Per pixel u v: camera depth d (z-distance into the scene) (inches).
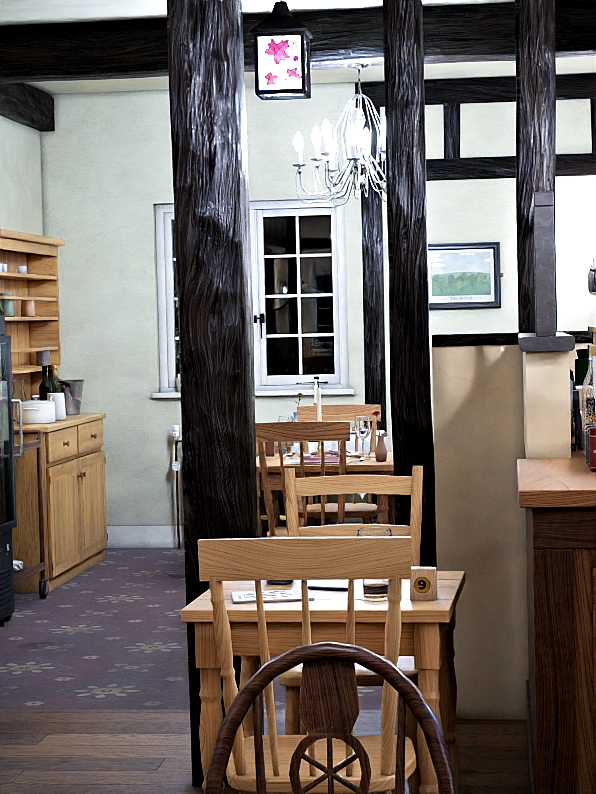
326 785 143.55
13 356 403.22
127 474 437.82
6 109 395.32
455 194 425.39
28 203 424.11
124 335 436.28
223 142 206.18
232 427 208.01
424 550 242.74
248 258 211.66
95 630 321.08
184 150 206.75
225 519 208.71
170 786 211.44
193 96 206.29
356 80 423.89
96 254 436.15
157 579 383.40
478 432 240.91
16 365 405.53
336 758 150.37
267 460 332.13
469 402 240.86
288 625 161.51
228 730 99.67
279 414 432.77
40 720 248.66
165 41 331.11
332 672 100.37
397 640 141.70
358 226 428.42
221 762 99.52
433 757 98.86
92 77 338.23
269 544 140.75
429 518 242.50
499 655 241.99
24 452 366.50
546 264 193.28
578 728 162.12
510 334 239.43
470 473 241.29
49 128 431.81
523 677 241.75
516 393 240.08
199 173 206.70
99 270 436.25
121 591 367.37
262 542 140.87
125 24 331.83
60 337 438.16
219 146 206.26
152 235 434.32
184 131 206.63
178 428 432.22
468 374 240.70
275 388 435.37
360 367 429.95
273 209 434.20
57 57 333.77
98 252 436.07
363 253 428.26
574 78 420.38
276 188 430.28
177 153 206.86
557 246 423.19
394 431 242.53
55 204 436.75
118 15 327.04
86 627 324.51
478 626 242.14
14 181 412.40
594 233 422.05
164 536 437.07
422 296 241.23
